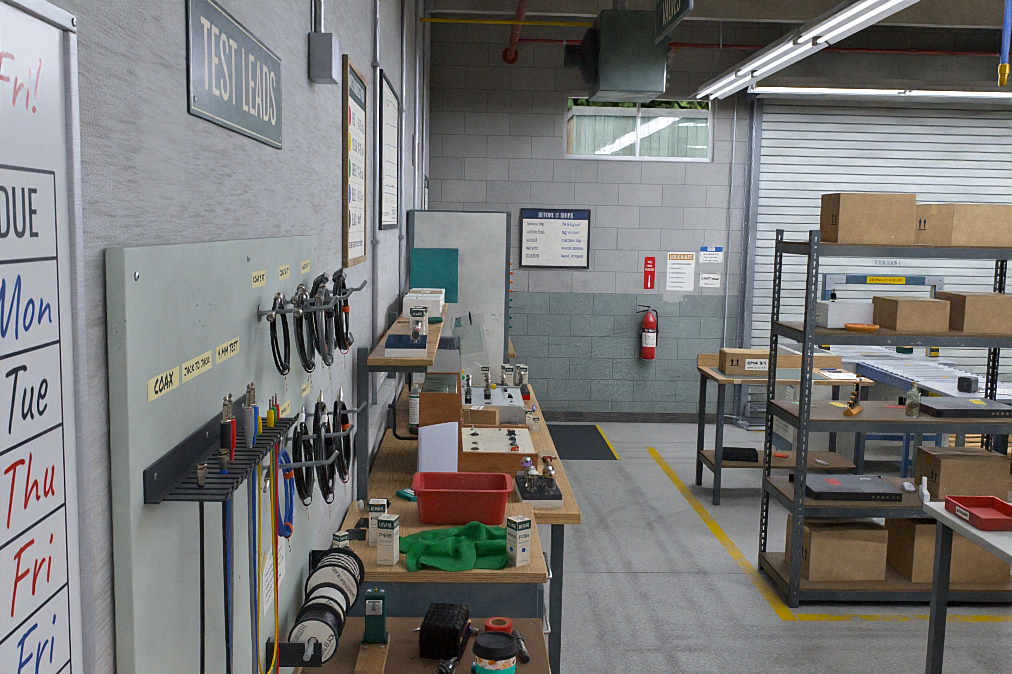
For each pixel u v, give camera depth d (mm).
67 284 832
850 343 4455
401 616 2410
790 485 4878
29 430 764
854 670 3955
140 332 980
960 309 4602
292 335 1840
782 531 5767
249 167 1558
